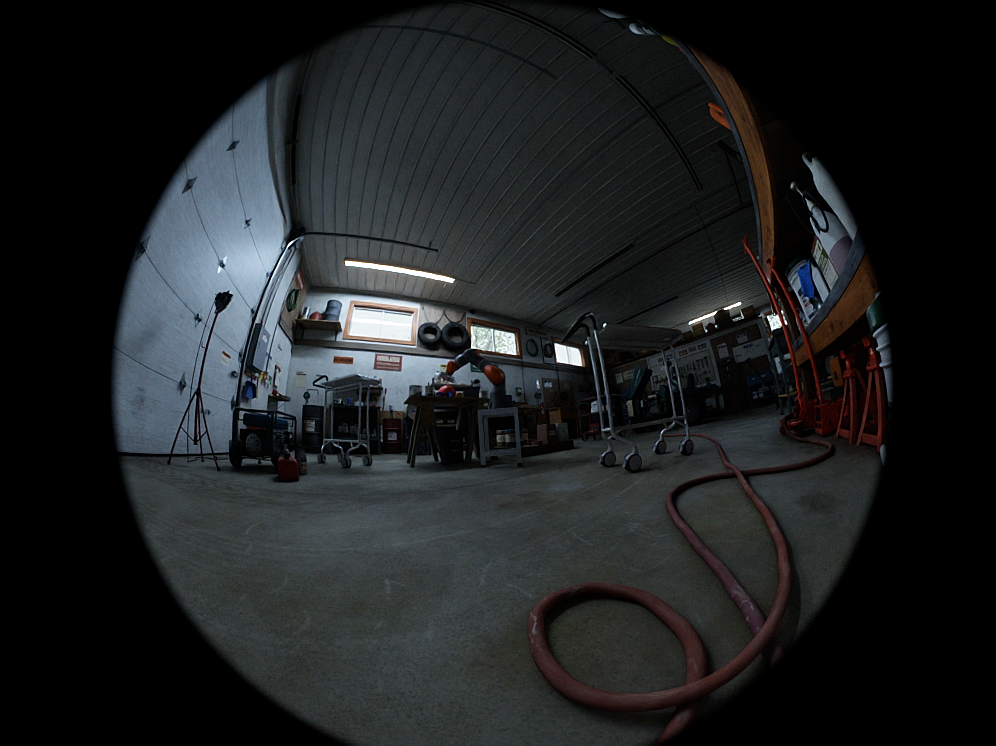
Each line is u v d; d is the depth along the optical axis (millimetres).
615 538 435
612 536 450
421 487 1194
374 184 1955
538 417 5382
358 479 1291
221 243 584
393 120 1082
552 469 1595
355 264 3388
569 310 6159
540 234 3395
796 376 520
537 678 98
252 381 1757
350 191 1915
